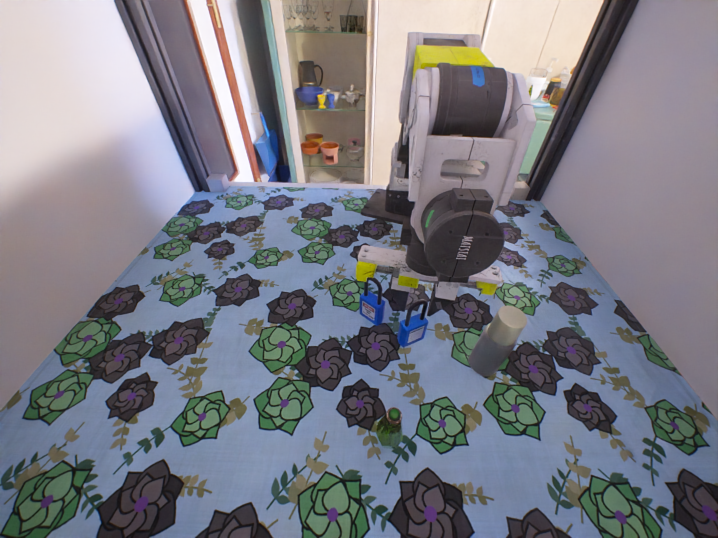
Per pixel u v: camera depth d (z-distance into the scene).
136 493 0.286
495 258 0.208
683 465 0.313
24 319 0.365
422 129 0.194
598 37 0.504
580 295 0.500
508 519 0.279
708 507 0.285
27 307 0.368
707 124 0.367
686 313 0.389
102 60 0.462
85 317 0.444
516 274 0.536
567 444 0.328
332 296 0.487
